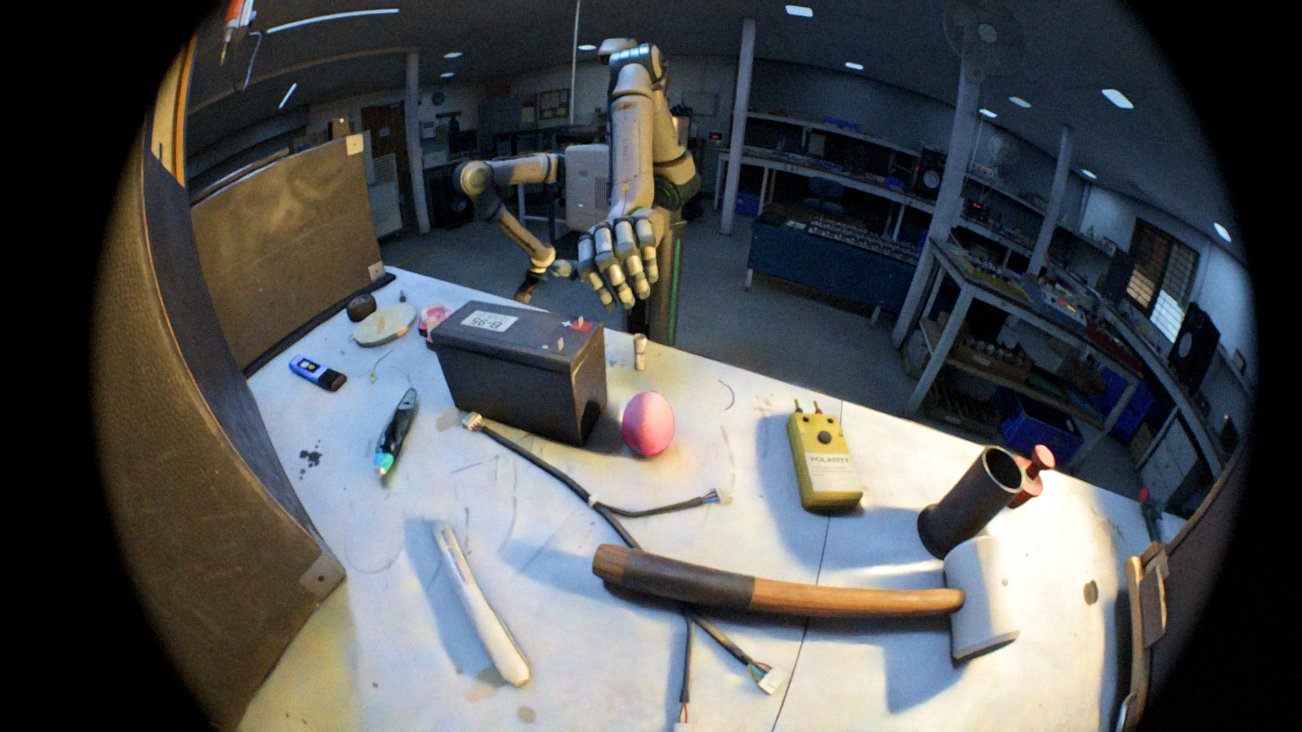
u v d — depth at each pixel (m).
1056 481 0.281
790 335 2.084
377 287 0.552
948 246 1.541
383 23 1.284
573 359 0.264
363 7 0.881
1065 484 0.274
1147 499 0.169
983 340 1.424
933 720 0.119
